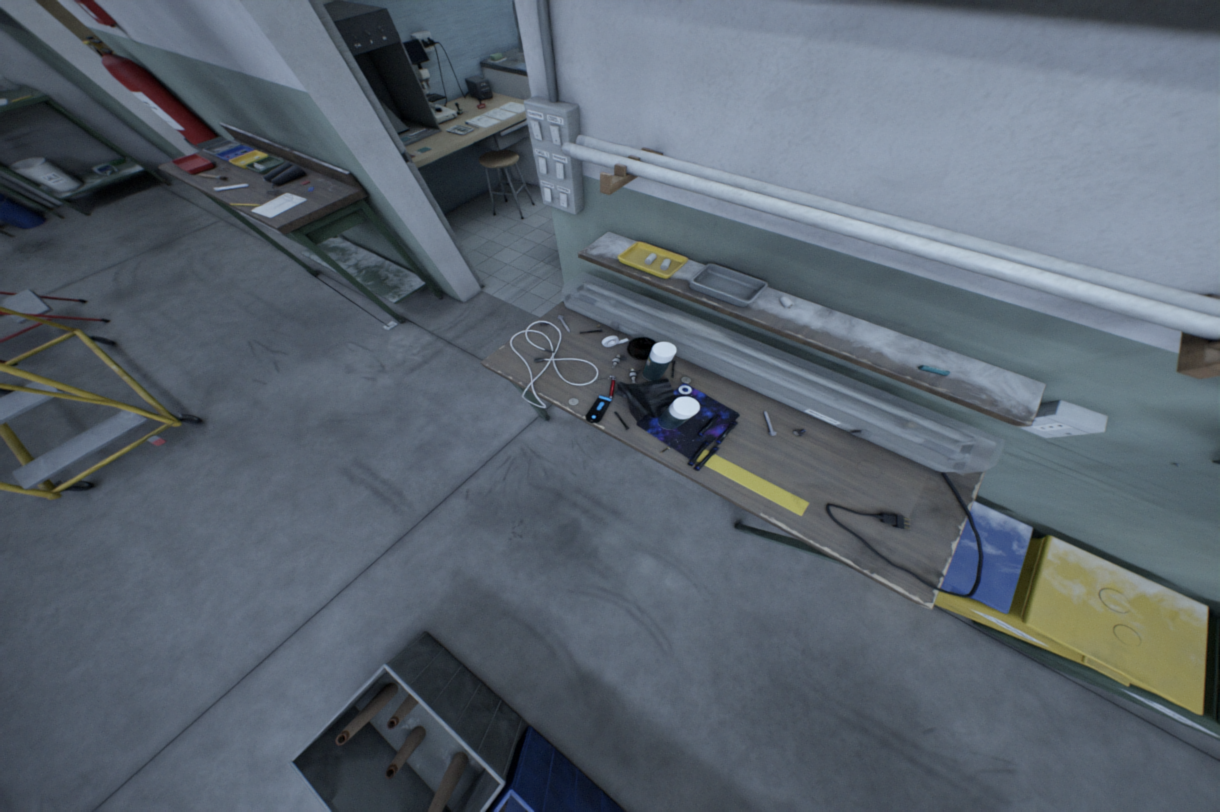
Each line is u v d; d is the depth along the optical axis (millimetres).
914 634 1290
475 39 2107
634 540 1487
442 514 1567
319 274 2452
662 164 562
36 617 1404
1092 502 811
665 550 1463
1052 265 410
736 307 728
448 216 2773
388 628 1349
